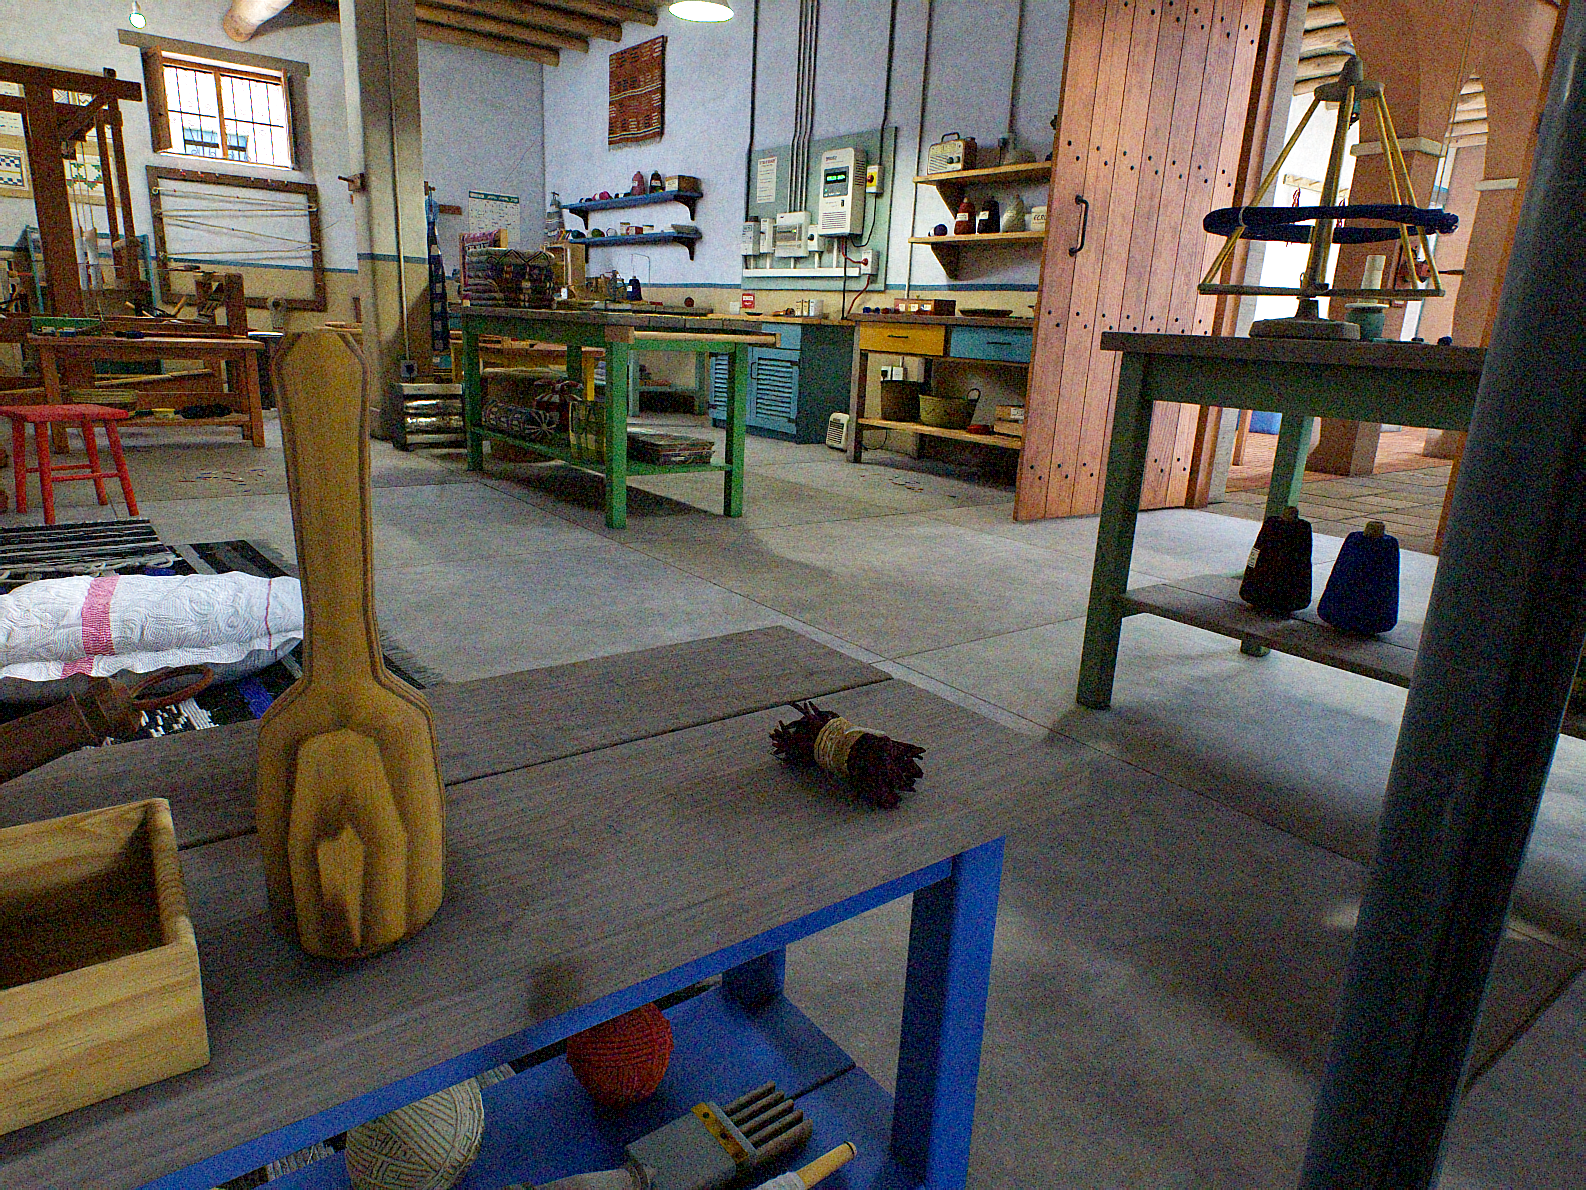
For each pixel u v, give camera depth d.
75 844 0.434
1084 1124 0.954
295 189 7.999
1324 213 1.566
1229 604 1.917
